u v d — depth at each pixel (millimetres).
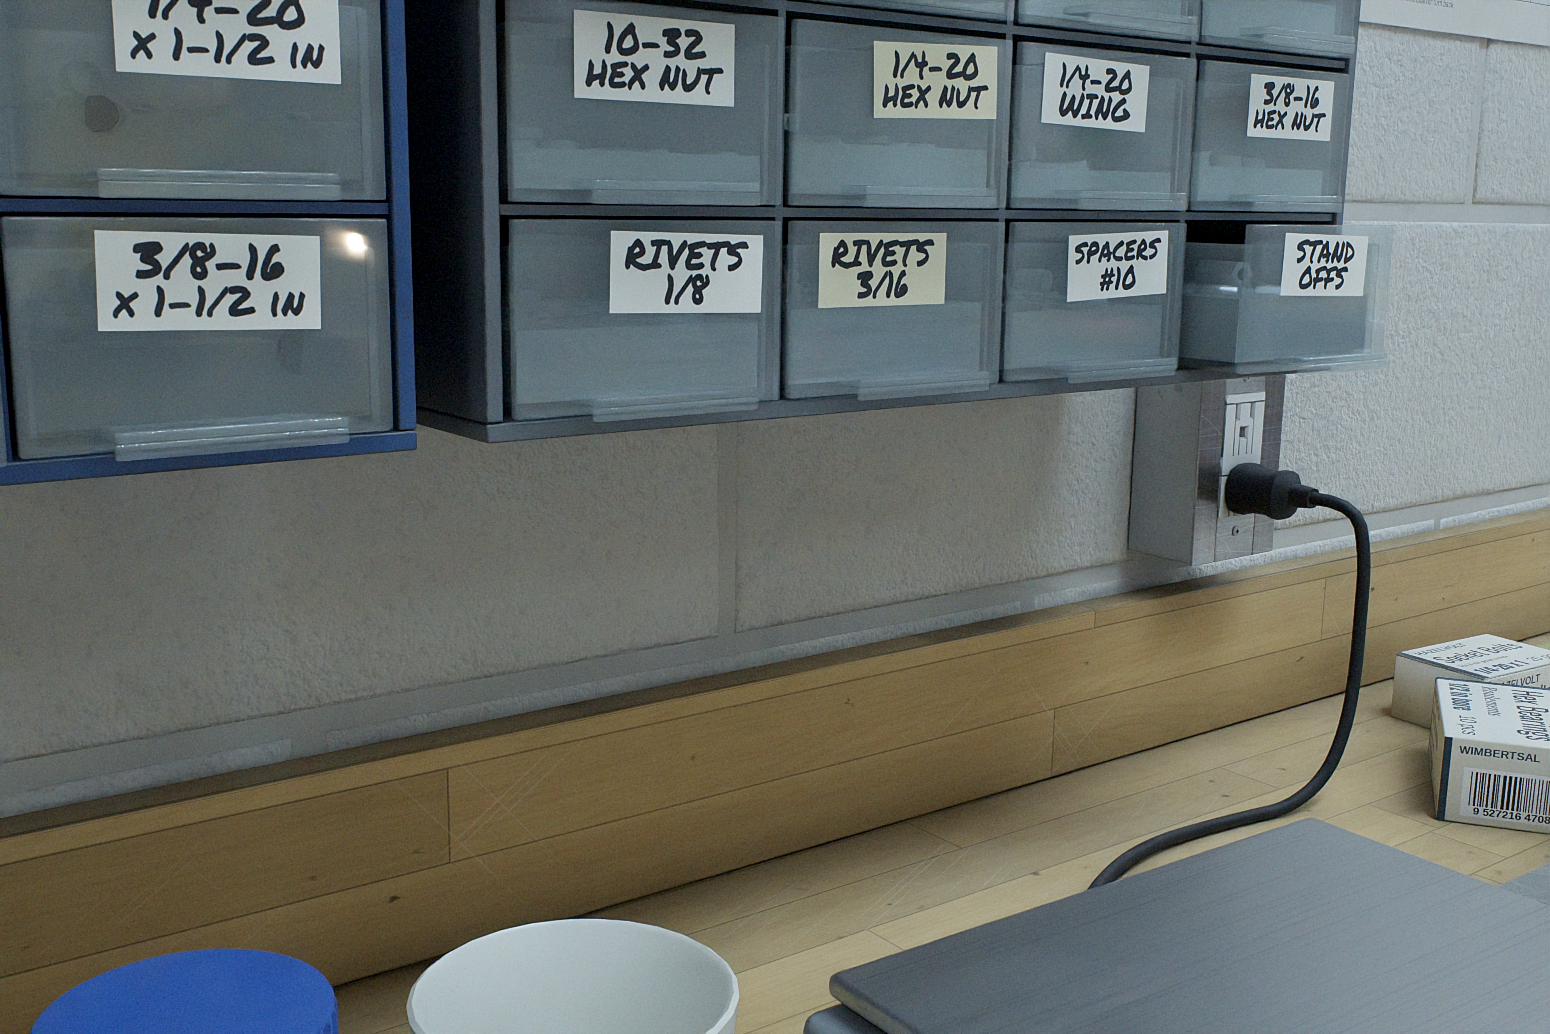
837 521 773
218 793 583
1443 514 1111
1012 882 733
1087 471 877
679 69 497
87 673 571
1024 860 758
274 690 614
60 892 554
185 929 584
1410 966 498
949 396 594
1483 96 1055
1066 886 730
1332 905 541
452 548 650
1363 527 824
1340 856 581
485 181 467
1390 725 964
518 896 669
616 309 497
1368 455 1040
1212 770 882
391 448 463
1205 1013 467
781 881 730
